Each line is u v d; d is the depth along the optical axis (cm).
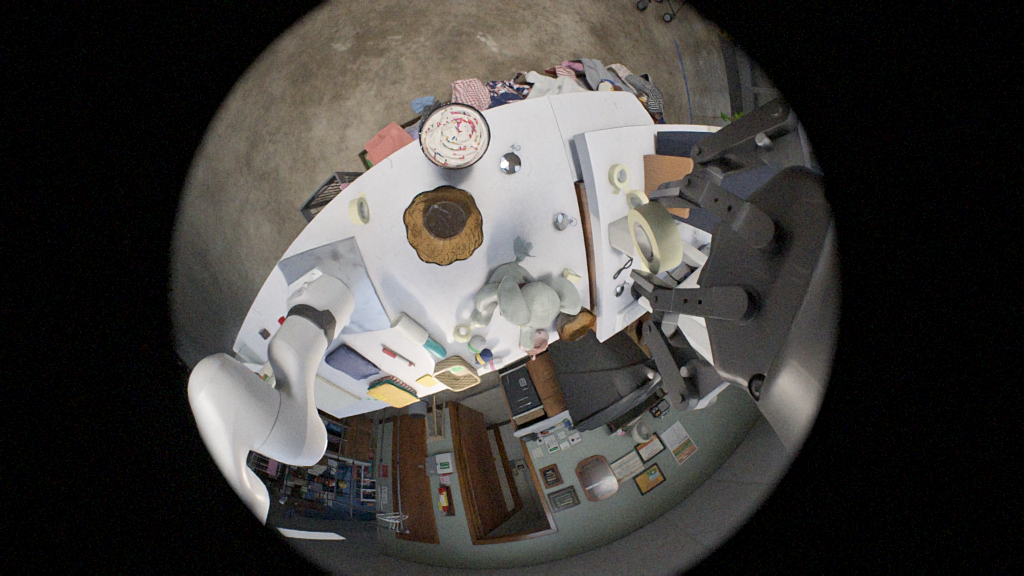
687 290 5.9
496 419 353.7
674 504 53.2
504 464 285.3
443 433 207.5
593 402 94.2
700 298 5.0
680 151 23.5
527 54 59.4
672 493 63.2
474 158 20.4
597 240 43.4
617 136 27.2
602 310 58.7
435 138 15.3
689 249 40.6
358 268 34.4
